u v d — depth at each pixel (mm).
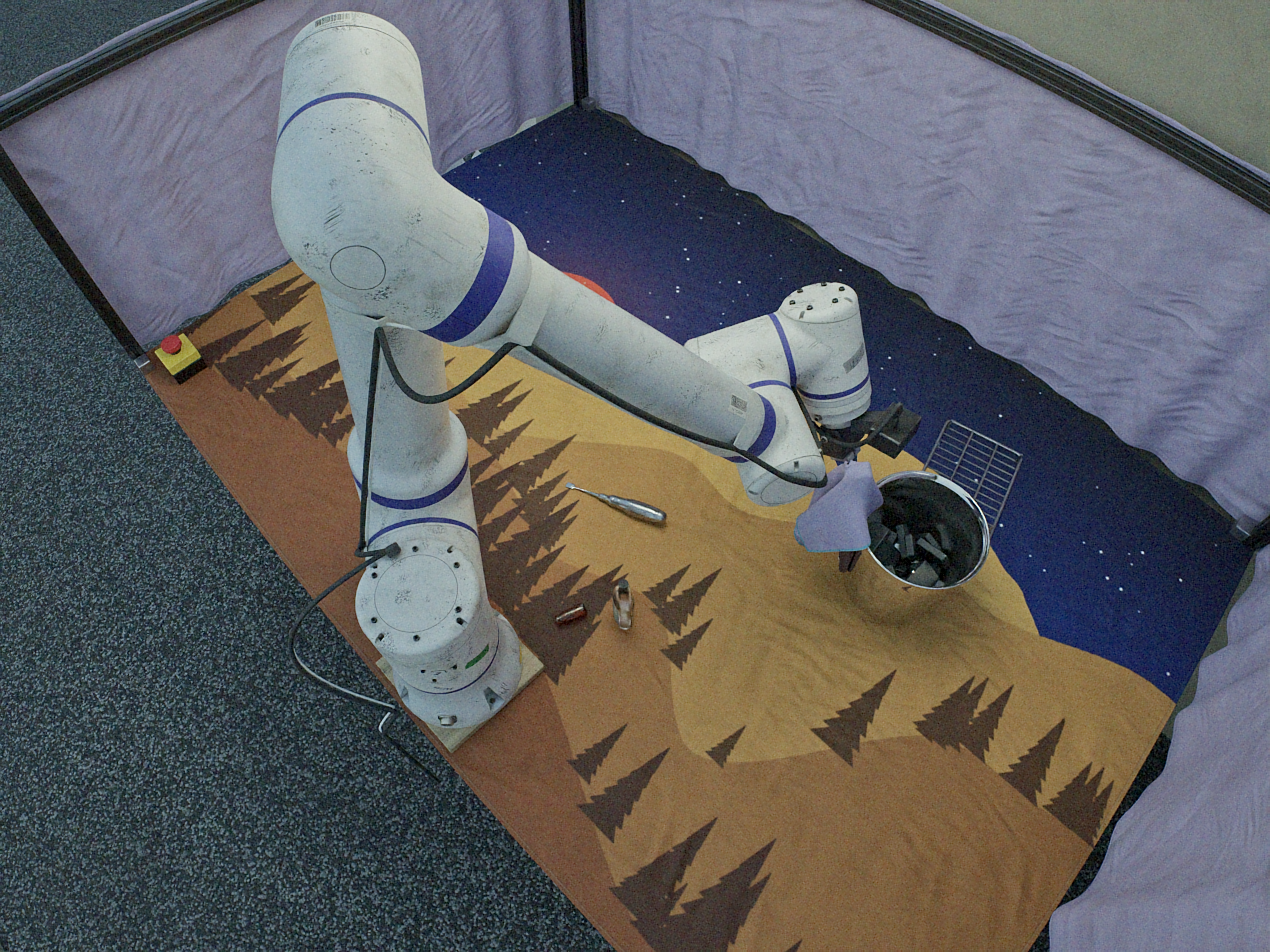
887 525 1300
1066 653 1230
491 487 1384
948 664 1221
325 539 1323
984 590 1290
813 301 979
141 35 1148
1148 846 962
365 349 775
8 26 4112
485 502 1368
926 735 1160
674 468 1412
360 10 1446
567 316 647
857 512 1037
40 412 2506
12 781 1851
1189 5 967
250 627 2115
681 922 1019
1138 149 1119
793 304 987
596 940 1723
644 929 1014
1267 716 925
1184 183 1092
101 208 1305
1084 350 1416
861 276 1687
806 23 1413
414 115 571
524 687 1190
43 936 1655
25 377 2591
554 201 1804
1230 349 1197
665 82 1791
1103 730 1161
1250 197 993
